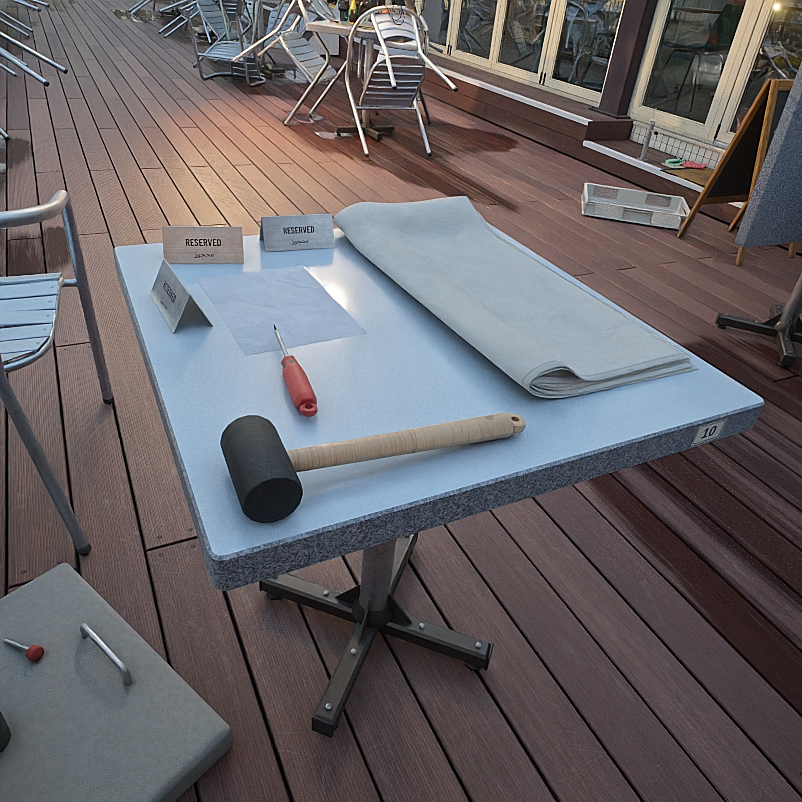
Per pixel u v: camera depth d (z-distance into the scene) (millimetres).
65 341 2127
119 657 1154
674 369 843
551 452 680
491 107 5750
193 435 650
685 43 9500
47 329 1397
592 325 911
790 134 2105
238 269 989
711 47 5355
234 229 996
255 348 800
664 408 771
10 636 1169
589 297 991
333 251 1082
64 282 1607
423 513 612
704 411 774
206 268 981
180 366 752
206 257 992
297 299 922
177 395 704
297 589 1322
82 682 1110
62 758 1006
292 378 712
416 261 978
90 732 1042
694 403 787
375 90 4417
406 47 5130
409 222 1134
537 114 5225
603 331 898
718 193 3446
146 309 858
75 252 1563
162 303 853
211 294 910
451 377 786
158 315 847
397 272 963
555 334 883
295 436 664
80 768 997
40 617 1206
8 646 1152
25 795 959
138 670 1137
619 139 4967
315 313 891
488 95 5756
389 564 1188
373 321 888
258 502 537
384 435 625
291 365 732
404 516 601
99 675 1123
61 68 3772
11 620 1195
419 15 4496
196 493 583
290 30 4907
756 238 2312
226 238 995
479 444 680
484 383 781
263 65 6712
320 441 660
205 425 665
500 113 5651
